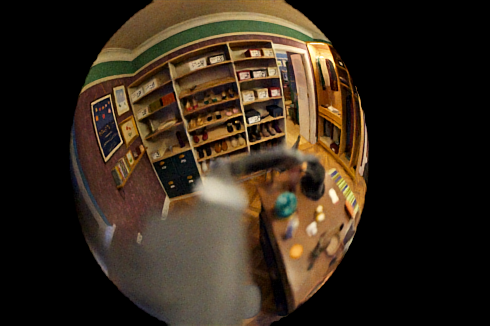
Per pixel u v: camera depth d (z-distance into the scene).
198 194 0.253
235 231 0.144
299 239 0.548
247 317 0.497
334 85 1.433
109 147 1.083
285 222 0.683
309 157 0.473
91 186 0.663
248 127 2.227
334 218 0.488
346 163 1.557
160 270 0.074
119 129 1.313
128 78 1.533
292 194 0.749
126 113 1.517
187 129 1.955
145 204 1.678
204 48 1.455
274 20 1.353
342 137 1.616
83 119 0.535
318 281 0.222
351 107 0.935
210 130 2.258
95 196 0.699
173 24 1.263
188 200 2.455
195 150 2.274
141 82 1.746
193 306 0.070
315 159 0.459
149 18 0.683
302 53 1.709
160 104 1.737
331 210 0.550
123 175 1.183
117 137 1.272
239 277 0.110
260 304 0.610
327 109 1.939
